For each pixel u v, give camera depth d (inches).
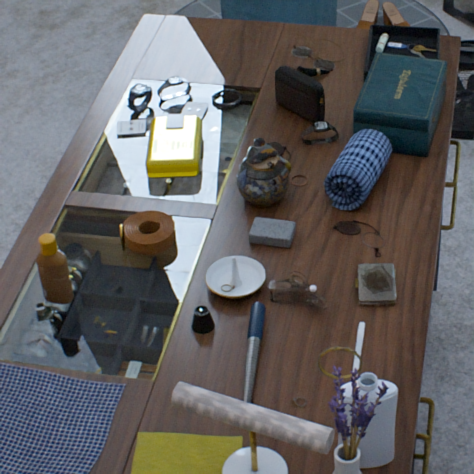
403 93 92.88
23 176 148.32
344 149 87.86
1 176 148.29
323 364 73.73
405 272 80.98
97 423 69.29
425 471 76.96
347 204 86.52
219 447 67.98
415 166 91.13
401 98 92.28
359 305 78.23
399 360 74.06
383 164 88.12
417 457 81.31
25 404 70.38
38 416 69.61
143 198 87.58
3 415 69.57
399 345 75.17
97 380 72.26
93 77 168.08
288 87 95.53
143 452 67.52
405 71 95.59
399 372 73.20
